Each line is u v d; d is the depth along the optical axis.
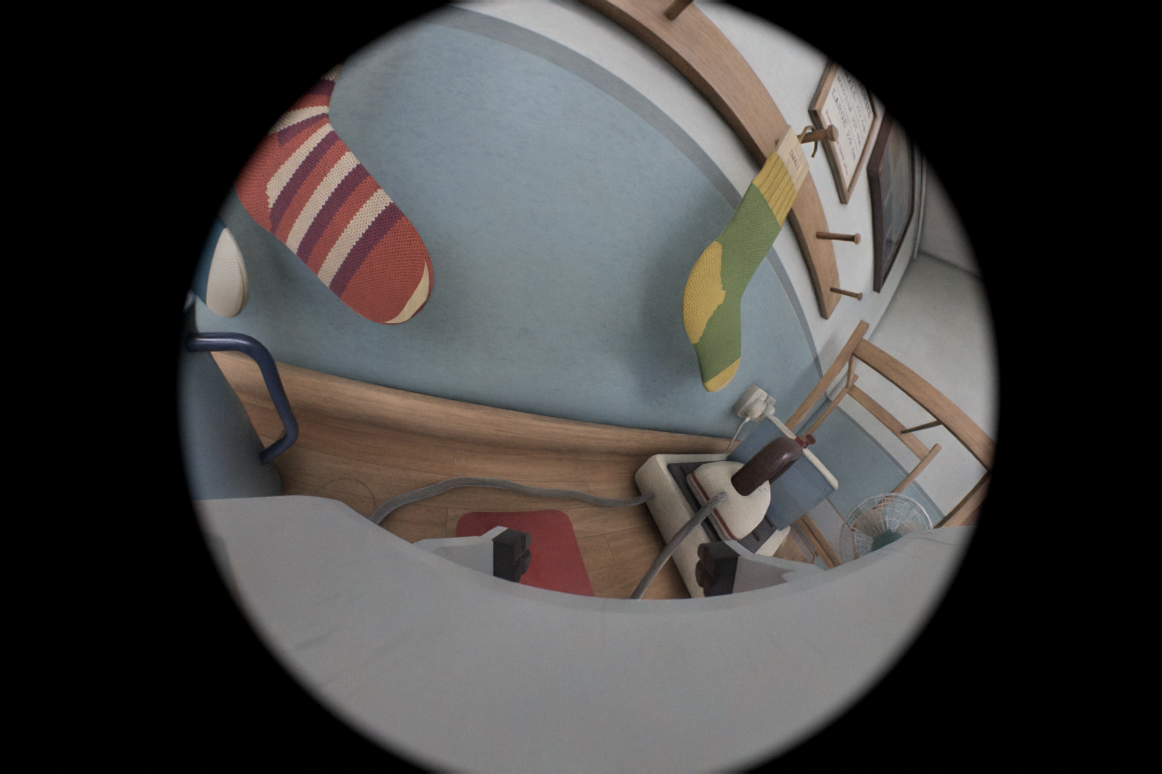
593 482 0.315
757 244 0.158
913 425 0.442
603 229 0.183
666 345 0.297
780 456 0.183
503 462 0.272
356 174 0.056
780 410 0.642
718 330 0.214
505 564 0.061
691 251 0.218
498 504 0.222
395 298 0.112
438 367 0.219
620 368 0.299
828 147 0.119
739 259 0.165
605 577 0.200
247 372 0.092
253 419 0.096
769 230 0.150
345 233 0.072
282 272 0.087
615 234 0.189
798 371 0.510
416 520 0.161
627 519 0.282
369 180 0.062
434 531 0.163
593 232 0.183
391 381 0.206
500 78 0.071
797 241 0.235
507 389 0.266
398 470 0.188
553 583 0.120
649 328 0.271
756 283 0.270
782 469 0.249
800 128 0.112
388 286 0.105
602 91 0.095
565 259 0.193
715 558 0.054
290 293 0.102
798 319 0.358
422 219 0.129
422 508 0.174
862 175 0.148
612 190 0.160
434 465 0.218
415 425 0.227
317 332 0.138
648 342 0.285
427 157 0.098
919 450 0.353
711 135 0.130
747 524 0.187
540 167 0.133
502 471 0.261
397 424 0.217
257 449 0.065
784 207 0.135
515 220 0.157
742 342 0.344
